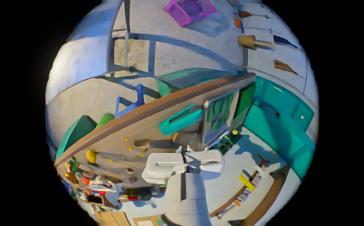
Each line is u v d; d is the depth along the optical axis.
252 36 0.778
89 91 0.546
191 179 0.115
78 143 0.119
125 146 0.211
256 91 1.383
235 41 1.152
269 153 0.514
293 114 0.599
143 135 0.227
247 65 1.546
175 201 0.077
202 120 0.332
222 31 0.921
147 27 0.542
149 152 0.274
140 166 0.291
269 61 0.929
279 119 0.385
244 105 0.464
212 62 1.197
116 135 0.180
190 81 0.489
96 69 0.125
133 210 0.306
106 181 0.184
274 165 0.383
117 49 0.531
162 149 0.300
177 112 0.248
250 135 0.778
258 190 0.295
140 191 0.383
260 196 0.234
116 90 0.754
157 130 0.244
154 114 0.213
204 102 0.286
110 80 0.661
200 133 0.375
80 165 0.117
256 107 0.606
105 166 0.196
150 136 0.242
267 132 0.573
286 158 0.313
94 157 0.136
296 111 0.512
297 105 0.469
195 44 0.912
